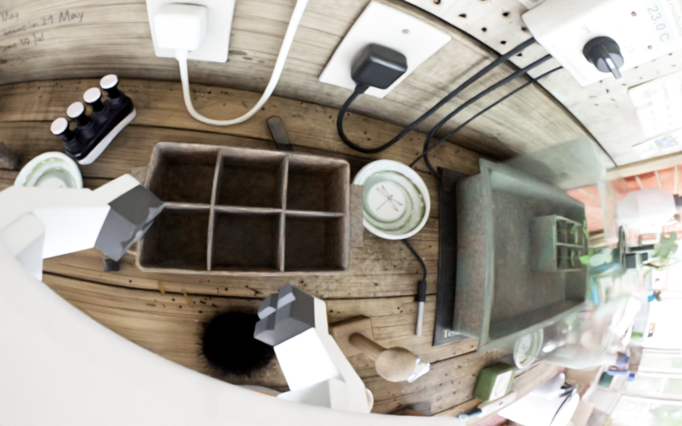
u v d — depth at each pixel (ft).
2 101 0.351
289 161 0.712
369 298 0.882
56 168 0.486
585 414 3.870
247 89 0.821
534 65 0.524
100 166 0.585
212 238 0.574
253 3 0.433
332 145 0.915
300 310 0.236
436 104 0.804
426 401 0.900
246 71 0.716
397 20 0.472
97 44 0.428
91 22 0.330
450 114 0.847
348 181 0.712
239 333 0.555
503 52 0.575
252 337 0.563
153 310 0.597
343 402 0.165
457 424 0.194
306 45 0.607
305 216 0.715
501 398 1.046
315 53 0.643
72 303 0.481
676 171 1.144
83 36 0.368
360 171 0.843
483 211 0.943
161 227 0.641
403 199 0.952
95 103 0.450
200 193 0.704
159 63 0.607
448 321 0.987
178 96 0.713
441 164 1.121
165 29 0.383
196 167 0.708
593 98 0.652
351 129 0.959
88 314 0.500
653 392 3.871
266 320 0.240
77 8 0.253
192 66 0.655
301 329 0.229
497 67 0.616
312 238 0.822
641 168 1.039
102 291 0.538
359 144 0.962
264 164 0.731
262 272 0.583
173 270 0.501
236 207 0.584
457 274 1.019
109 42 0.441
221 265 0.692
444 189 1.058
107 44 0.446
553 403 3.134
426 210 0.930
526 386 1.226
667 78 0.347
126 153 0.626
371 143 0.985
